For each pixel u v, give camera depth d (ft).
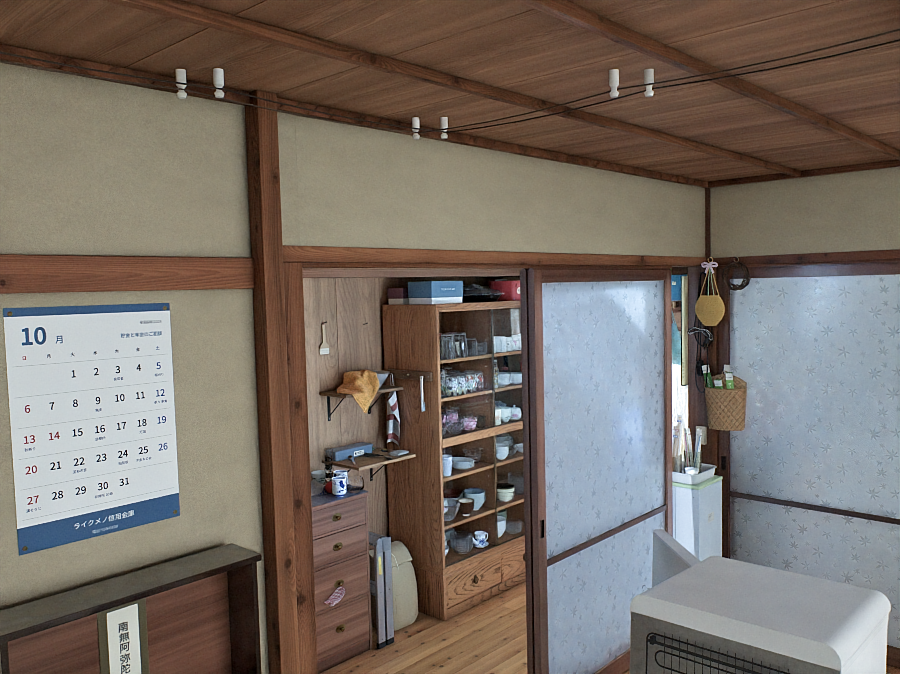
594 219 10.514
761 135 8.917
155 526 6.016
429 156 8.132
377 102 6.893
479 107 7.182
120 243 5.752
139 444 5.894
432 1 4.499
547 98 6.901
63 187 5.444
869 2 4.693
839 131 8.350
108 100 5.657
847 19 4.991
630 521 11.635
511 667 11.861
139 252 5.861
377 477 14.268
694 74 5.907
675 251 12.282
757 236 12.486
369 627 12.518
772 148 9.817
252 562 6.054
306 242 6.998
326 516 11.795
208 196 6.270
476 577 14.108
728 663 6.484
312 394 13.119
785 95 7.009
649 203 11.620
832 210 11.694
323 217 7.131
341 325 13.540
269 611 6.749
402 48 5.364
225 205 6.385
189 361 6.188
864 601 6.997
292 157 6.860
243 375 6.556
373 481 14.198
